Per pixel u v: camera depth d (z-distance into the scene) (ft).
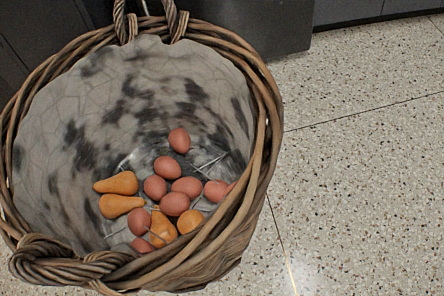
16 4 1.803
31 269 0.967
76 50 2.082
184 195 2.429
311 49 3.665
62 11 1.955
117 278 1.205
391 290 2.189
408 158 2.778
